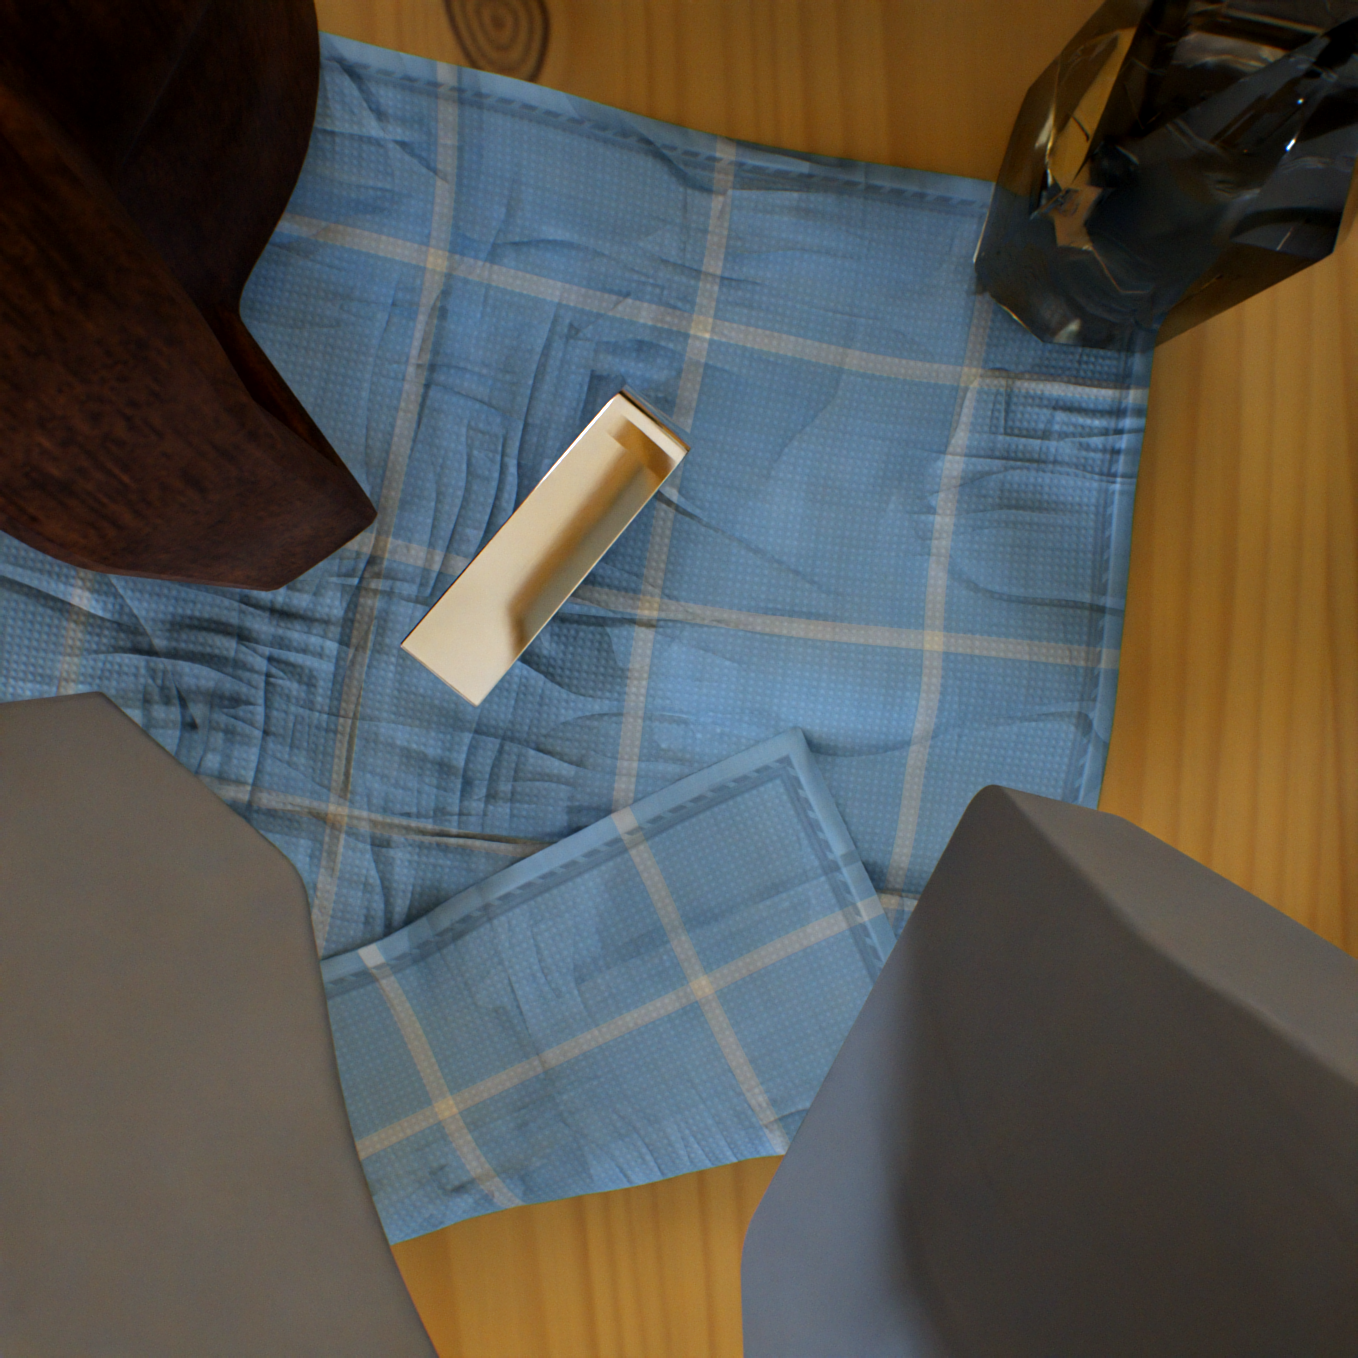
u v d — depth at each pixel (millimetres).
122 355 100
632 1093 221
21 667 212
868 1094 110
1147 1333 77
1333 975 81
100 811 61
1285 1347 69
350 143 208
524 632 197
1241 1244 72
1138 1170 78
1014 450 225
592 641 220
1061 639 226
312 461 143
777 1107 221
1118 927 81
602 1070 221
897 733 225
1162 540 230
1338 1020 74
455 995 222
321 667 217
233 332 189
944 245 219
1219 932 82
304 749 219
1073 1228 82
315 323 211
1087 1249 81
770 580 223
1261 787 237
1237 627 233
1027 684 226
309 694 218
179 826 61
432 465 216
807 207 215
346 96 207
